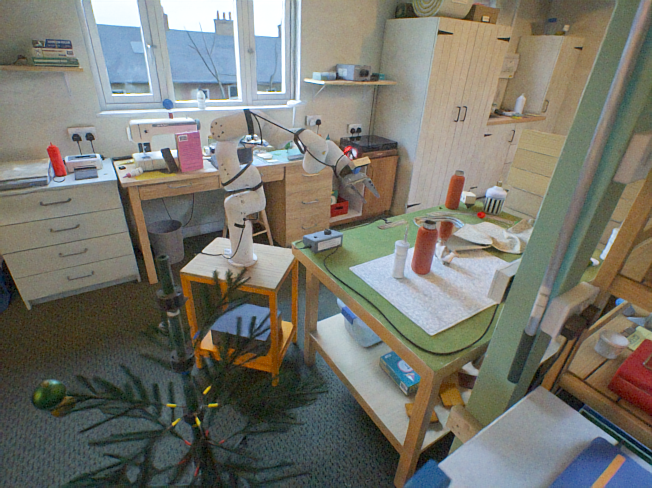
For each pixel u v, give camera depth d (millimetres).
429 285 1255
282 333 1815
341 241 1467
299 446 1451
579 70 4125
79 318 2056
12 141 2126
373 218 3507
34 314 2068
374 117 3502
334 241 1444
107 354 1830
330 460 1407
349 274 1300
